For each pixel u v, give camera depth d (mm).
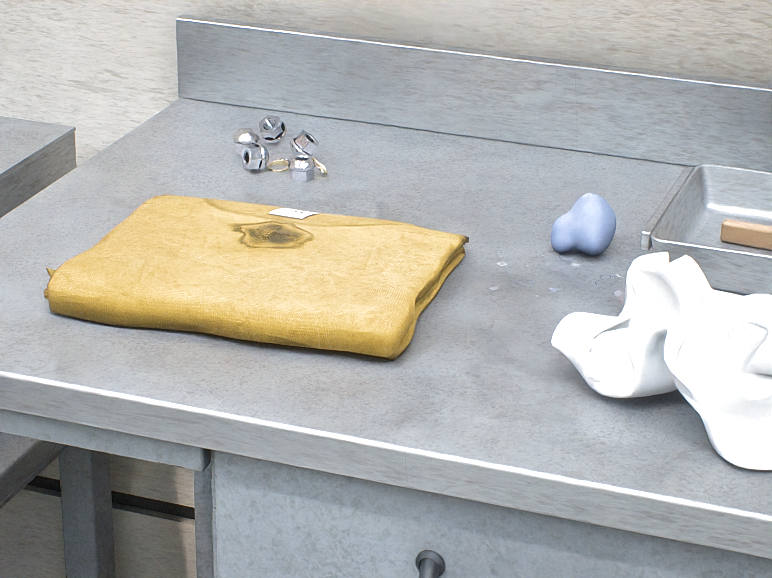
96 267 1450
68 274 1445
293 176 1704
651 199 1678
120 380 1352
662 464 1253
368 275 1451
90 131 2003
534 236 1599
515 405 1326
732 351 1281
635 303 1399
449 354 1396
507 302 1479
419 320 1448
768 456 1257
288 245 1511
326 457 1293
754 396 1275
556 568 1296
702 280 1395
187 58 1890
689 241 1579
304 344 1388
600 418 1310
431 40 1833
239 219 1560
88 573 2094
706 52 1745
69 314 1439
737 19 1724
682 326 1378
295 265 1467
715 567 1254
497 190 1693
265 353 1394
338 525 1345
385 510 1326
